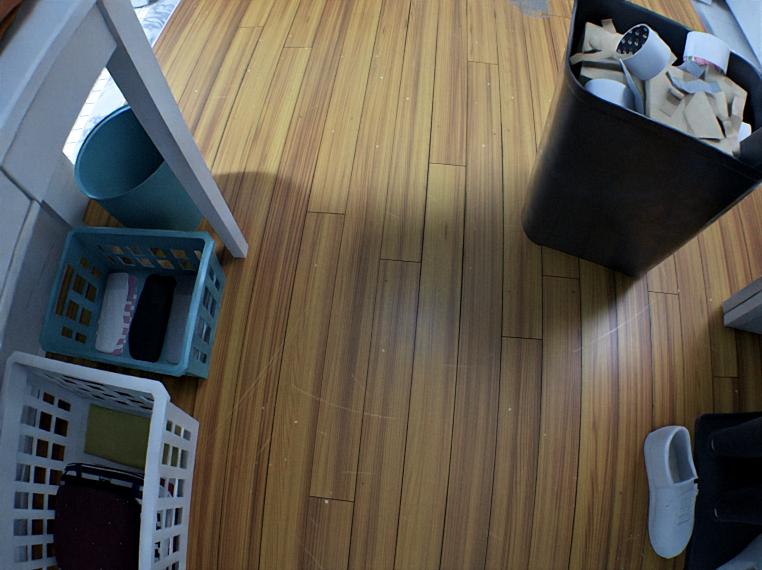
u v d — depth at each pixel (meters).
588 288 1.037
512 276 1.046
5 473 0.666
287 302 1.027
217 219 0.892
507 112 1.199
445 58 1.265
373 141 1.163
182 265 1.056
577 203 0.856
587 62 0.681
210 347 0.978
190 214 1.027
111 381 0.714
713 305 1.023
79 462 0.857
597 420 0.940
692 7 1.438
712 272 1.052
